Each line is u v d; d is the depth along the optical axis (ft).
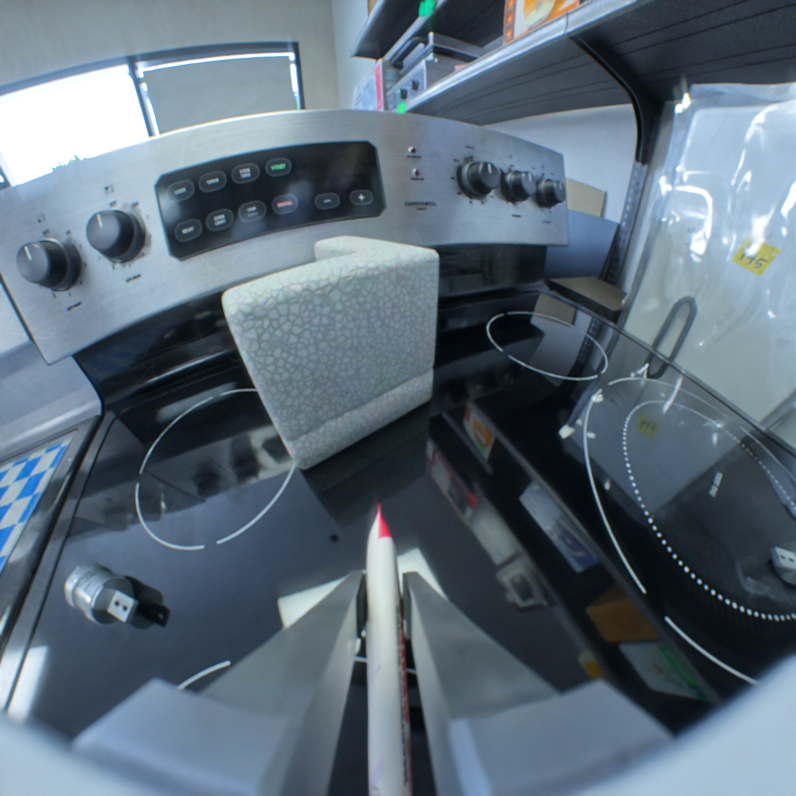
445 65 1.507
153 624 0.272
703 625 0.213
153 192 0.460
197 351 0.862
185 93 2.855
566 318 1.120
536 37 0.674
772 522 0.287
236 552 0.409
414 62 1.719
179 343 0.814
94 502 0.438
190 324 0.801
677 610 0.247
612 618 0.276
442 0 1.052
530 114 1.801
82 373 0.648
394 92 2.072
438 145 0.734
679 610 0.246
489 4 1.066
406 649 0.296
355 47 2.015
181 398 0.768
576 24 0.507
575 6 0.475
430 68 1.513
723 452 0.469
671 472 0.464
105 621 0.227
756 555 0.255
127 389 0.766
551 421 0.635
